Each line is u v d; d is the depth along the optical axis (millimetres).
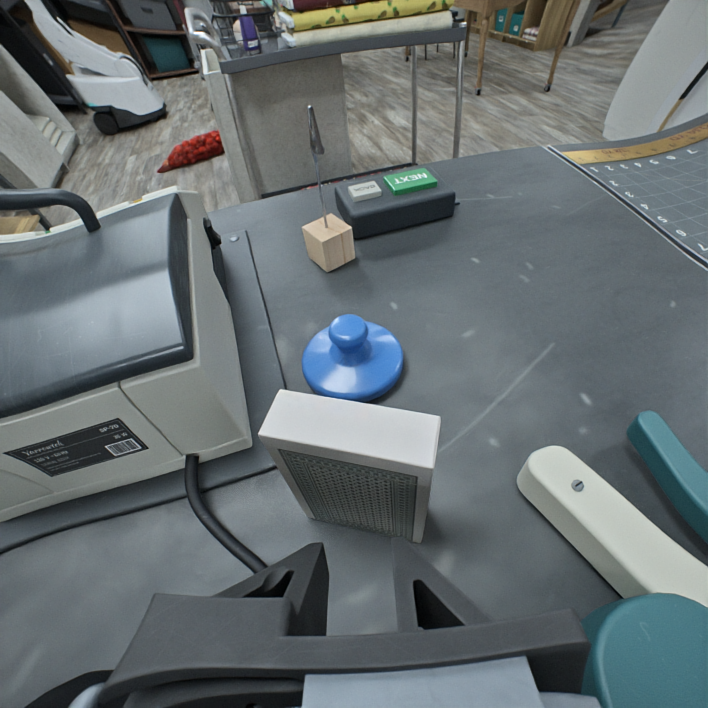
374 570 187
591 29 4733
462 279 315
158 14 4509
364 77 3832
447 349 270
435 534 195
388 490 146
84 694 68
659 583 145
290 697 69
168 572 189
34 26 4025
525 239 343
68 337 156
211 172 2552
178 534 202
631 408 232
